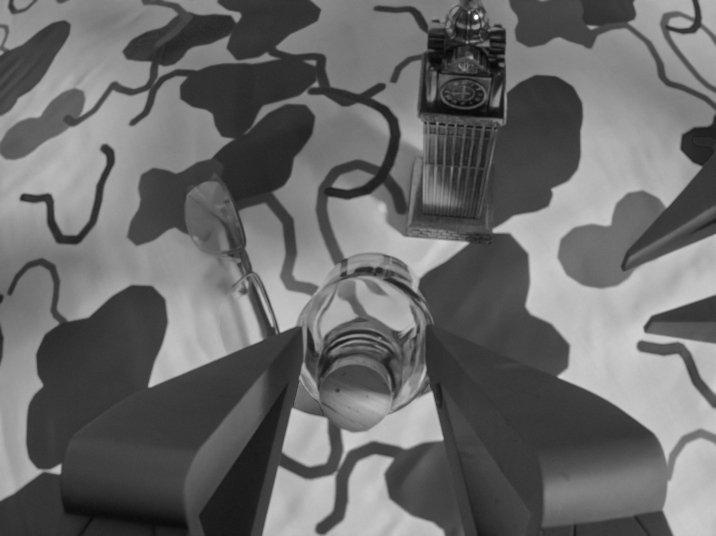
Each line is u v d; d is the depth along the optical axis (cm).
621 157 31.0
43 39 40.7
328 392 11.7
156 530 6.8
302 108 34.4
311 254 30.7
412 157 32.3
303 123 34.0
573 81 33.4
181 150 34.3
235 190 32.7
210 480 7.8
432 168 25.3
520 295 28.7
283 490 26.3
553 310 28.2
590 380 26.7
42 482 27.3
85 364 29.7
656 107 32.1
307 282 30.1
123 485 6.9
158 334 29.9
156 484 6.9
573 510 6.7
